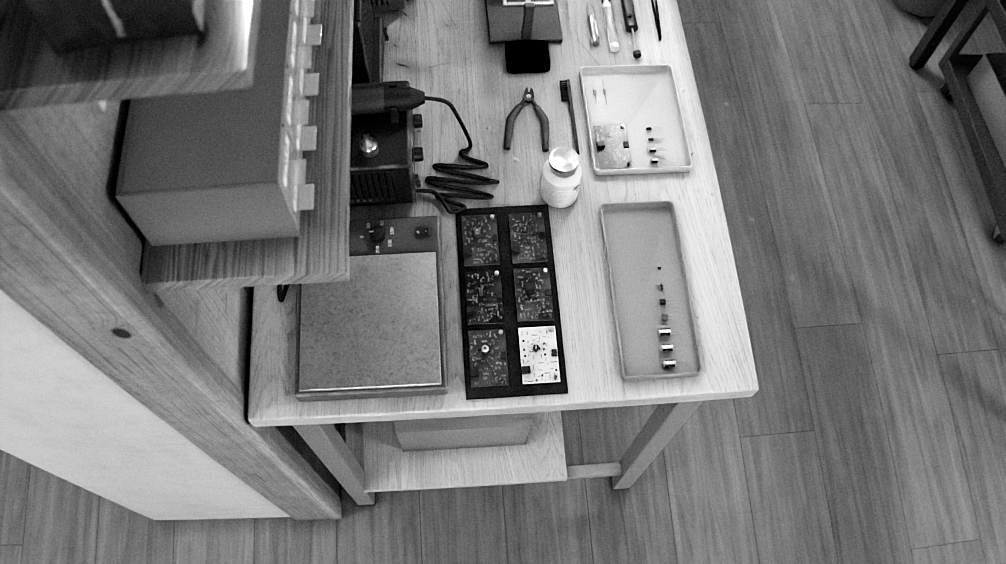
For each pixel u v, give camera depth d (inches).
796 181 89.78
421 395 44.00
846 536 74.10
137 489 61.13
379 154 45.55
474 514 74.99
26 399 40.06
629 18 54.38
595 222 48.87
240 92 29.65
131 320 30.73
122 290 28.74
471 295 46.58
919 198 89.19
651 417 58.00
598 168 50.25
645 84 52.90
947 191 89.64
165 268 30.91
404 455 70.12
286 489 61.01
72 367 36.15
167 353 34.09
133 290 29.78
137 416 43.53
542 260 47.58
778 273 85.17
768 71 96.01
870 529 74.33
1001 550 73.28
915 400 79.55
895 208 88.59
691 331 45.94
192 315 37.04
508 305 46.50
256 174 28.22
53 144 24.09
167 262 31.01
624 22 55.19
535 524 74.66
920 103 94.67
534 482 69.83
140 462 53.15
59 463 52.77
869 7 100.82
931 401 79.50
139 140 28.79
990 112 87.61
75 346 32.80
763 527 74.53
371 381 43.15
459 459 70.04
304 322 44.44
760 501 75.53
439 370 43.43
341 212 31.94
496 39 53.85
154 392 38.70
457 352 45.52
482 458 70.09
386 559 73.22
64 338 31.96
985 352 81.67
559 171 46.10
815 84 95.39
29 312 29.47
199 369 37.06
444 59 53.69
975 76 89.42
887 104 94.46
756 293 84.22
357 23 45.38
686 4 100.09
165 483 59.41
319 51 35.16
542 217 48.72
